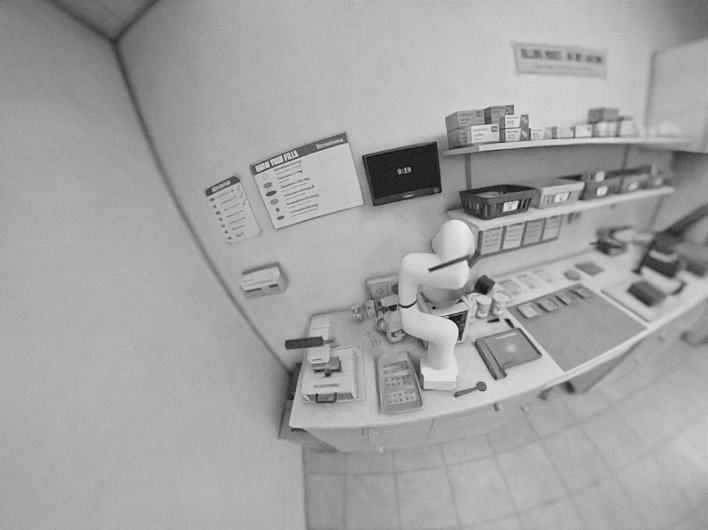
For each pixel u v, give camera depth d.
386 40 0.418
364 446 0.814
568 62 0.324
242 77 0.491
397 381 0.603
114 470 0.194
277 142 0.629
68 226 0.267
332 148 0.632
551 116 0.459
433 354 0.501
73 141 0.267
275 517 0.516
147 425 0.325
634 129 0.266
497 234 0.759
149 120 0.539
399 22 0.378
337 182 0.700
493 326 0.653
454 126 0.476
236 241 0.858
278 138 0.620
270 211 0.770
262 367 1.097
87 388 0.229
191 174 0.684
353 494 0.758
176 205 0.744
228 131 0.598
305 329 1.160
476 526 0.451
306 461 0.985
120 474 0.200
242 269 0.943
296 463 0.912
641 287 0.370
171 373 0.482
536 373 0.430
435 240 0.501
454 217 0.679
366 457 0.941
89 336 0.275
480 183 0.660
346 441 0.739
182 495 0.291
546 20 0.264
